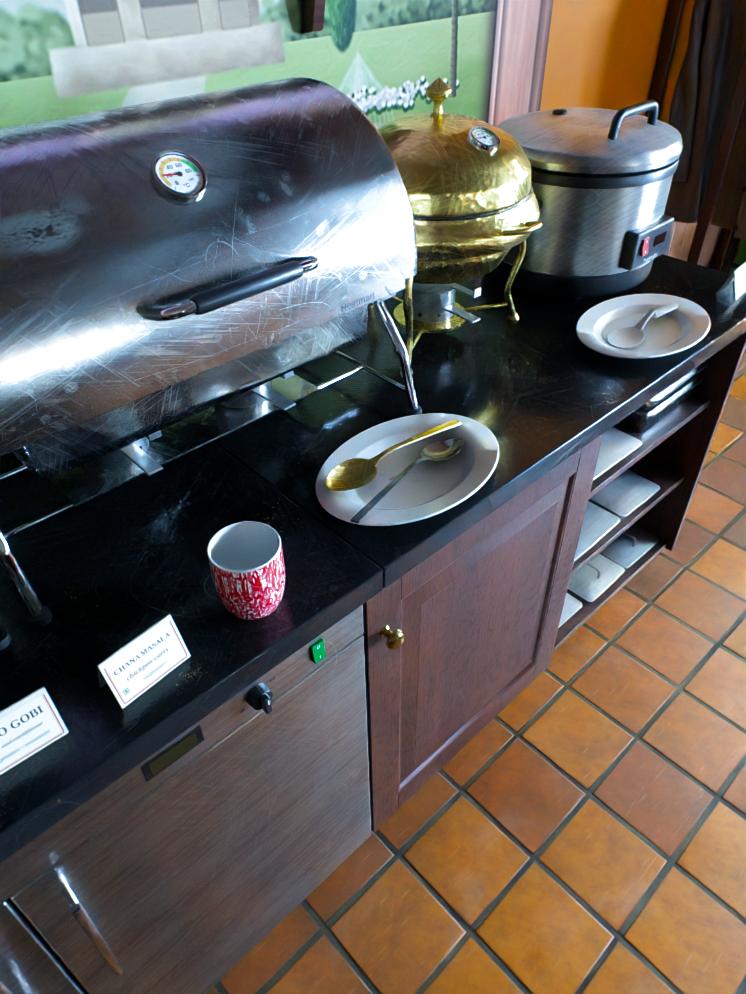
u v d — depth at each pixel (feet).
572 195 4.484
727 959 4.521
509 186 3.711
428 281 3.999
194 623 2.802
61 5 3.649
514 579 4.440
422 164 3.602
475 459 3.504
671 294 5.054
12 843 2.235
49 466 2.663
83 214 2.377
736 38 7.130
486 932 4.635
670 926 4.661
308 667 3.221
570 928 4.652
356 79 5.047
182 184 2.555
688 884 4.855
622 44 6.944
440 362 4.349
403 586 3.486
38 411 2.349
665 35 7.273
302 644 2.855
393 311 4.884
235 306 2.707
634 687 6.046
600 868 4.936
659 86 7.525
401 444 3.471
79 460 2.742
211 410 3.673
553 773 5.460
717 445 8.669
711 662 6.239
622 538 6.810
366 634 3.466
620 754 5.584
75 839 2.646
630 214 4.577
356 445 3.582
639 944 4.583
